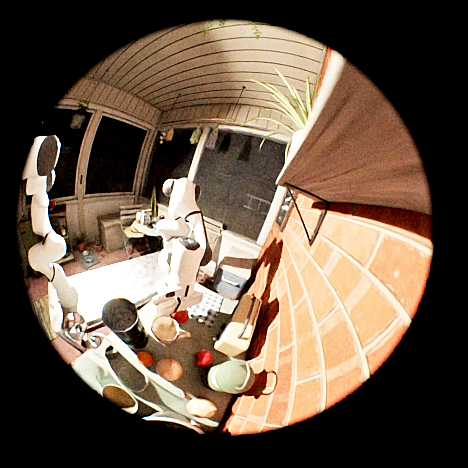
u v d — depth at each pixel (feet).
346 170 0.284
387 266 0.171
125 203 6.106
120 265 2.209
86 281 1.267
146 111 3.932
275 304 1.227
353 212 0.525
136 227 3.831
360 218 0.444
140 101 3.140
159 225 2.477
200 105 4.173
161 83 2.207
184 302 1.127
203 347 0.954
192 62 1.263
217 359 0.835
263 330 1.082
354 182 0.312
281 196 4.254
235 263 3.579
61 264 1.846
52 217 1.560
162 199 6.318
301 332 0.532
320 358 0.237
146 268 2.550
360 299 0.257
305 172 0.557
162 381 0.392
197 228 1.620
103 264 3.732
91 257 3.462
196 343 0.982
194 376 0.567
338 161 0.272
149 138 5.442
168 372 0.446
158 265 2.829
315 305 0.581
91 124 1.776
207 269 6.101
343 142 0.172
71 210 2.692
